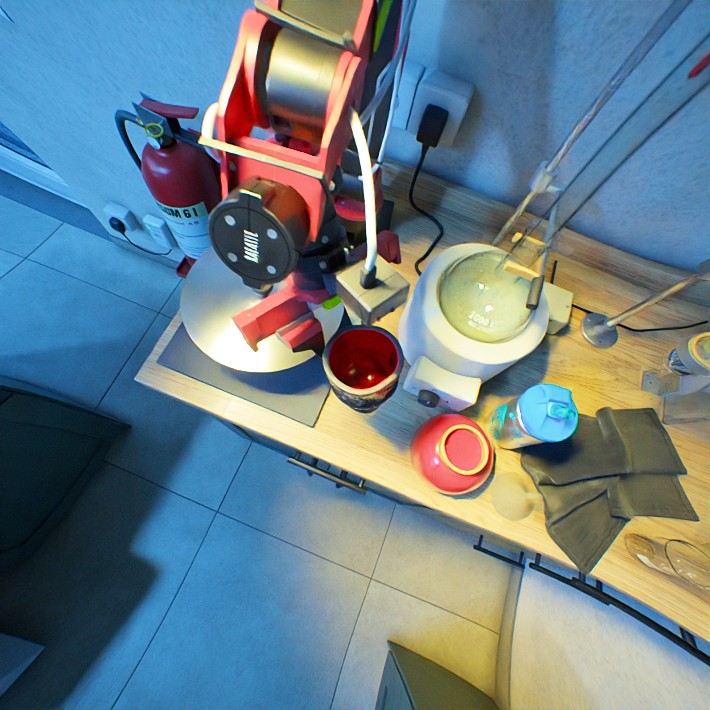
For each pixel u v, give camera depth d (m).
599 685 0.958
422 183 0.731
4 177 1.711
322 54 0.225
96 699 1.171
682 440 0.644
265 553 1.312
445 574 1.348
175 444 1.404
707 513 0.607
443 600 1.319
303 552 1.326
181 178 0.811
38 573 1.243
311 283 0.335
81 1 0.758
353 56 0.232
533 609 1.194
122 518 1.302
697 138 0.558
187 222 0.916
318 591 1.289
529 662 1.151
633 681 0.901
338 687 1.208
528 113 0.577
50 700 1.173
